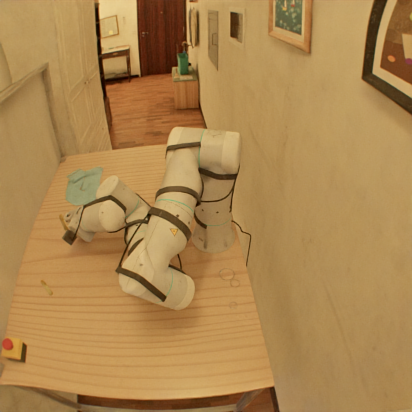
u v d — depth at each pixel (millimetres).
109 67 5303
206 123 3474
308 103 773
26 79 927
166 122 3738
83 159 1496
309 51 677
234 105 1786
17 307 801
